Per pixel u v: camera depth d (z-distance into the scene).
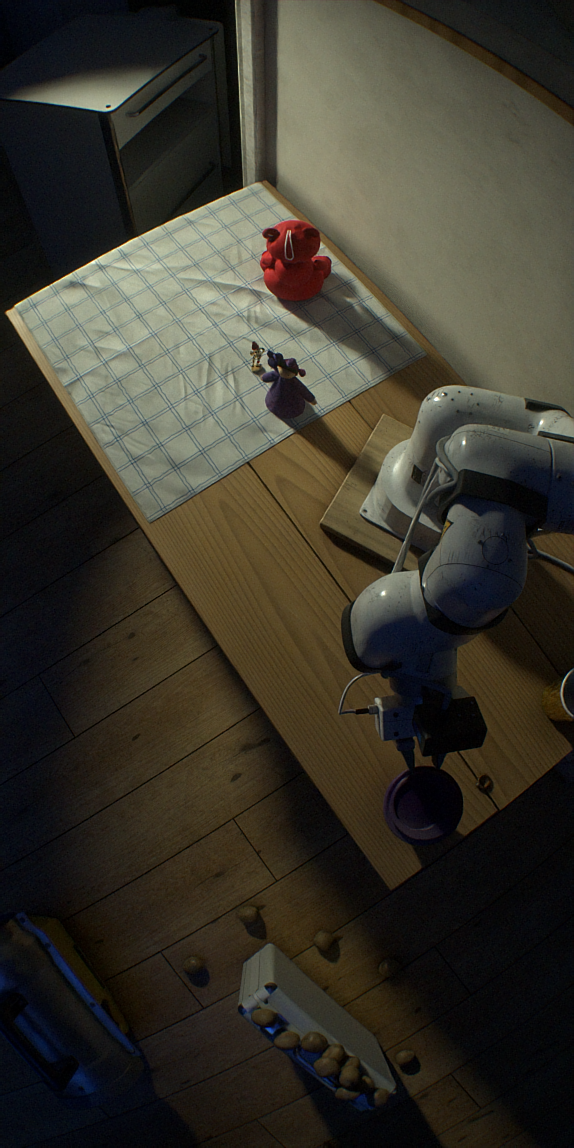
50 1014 1.178
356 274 1.129
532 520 0.557
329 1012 1.312
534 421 0.710
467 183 0.780
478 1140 1.310
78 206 1.548
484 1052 1.408
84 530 1.829
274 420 1.046
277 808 1.621
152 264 1.140
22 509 1.850
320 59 0.827
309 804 1.623
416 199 0.897
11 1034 1.063
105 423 1.049
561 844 1.573
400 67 0.711
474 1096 1.363
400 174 0.887
